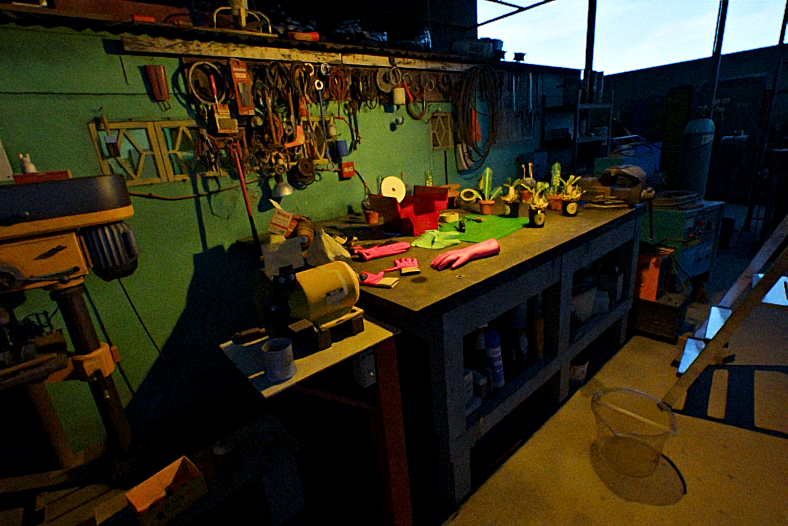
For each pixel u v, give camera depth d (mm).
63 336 1741
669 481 1587
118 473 1772
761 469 1603
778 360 2283
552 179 2348
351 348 1103
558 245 1675
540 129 4409
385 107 2949
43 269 1430
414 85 3068
